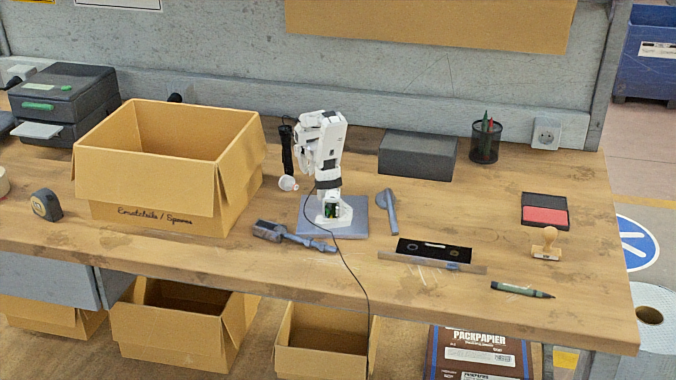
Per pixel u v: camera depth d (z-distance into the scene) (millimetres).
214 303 2310
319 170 1511
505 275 1386
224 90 2024
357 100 1932
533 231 1521
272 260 1431
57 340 2166
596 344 1246
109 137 1588
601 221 1555
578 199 1637
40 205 1535
